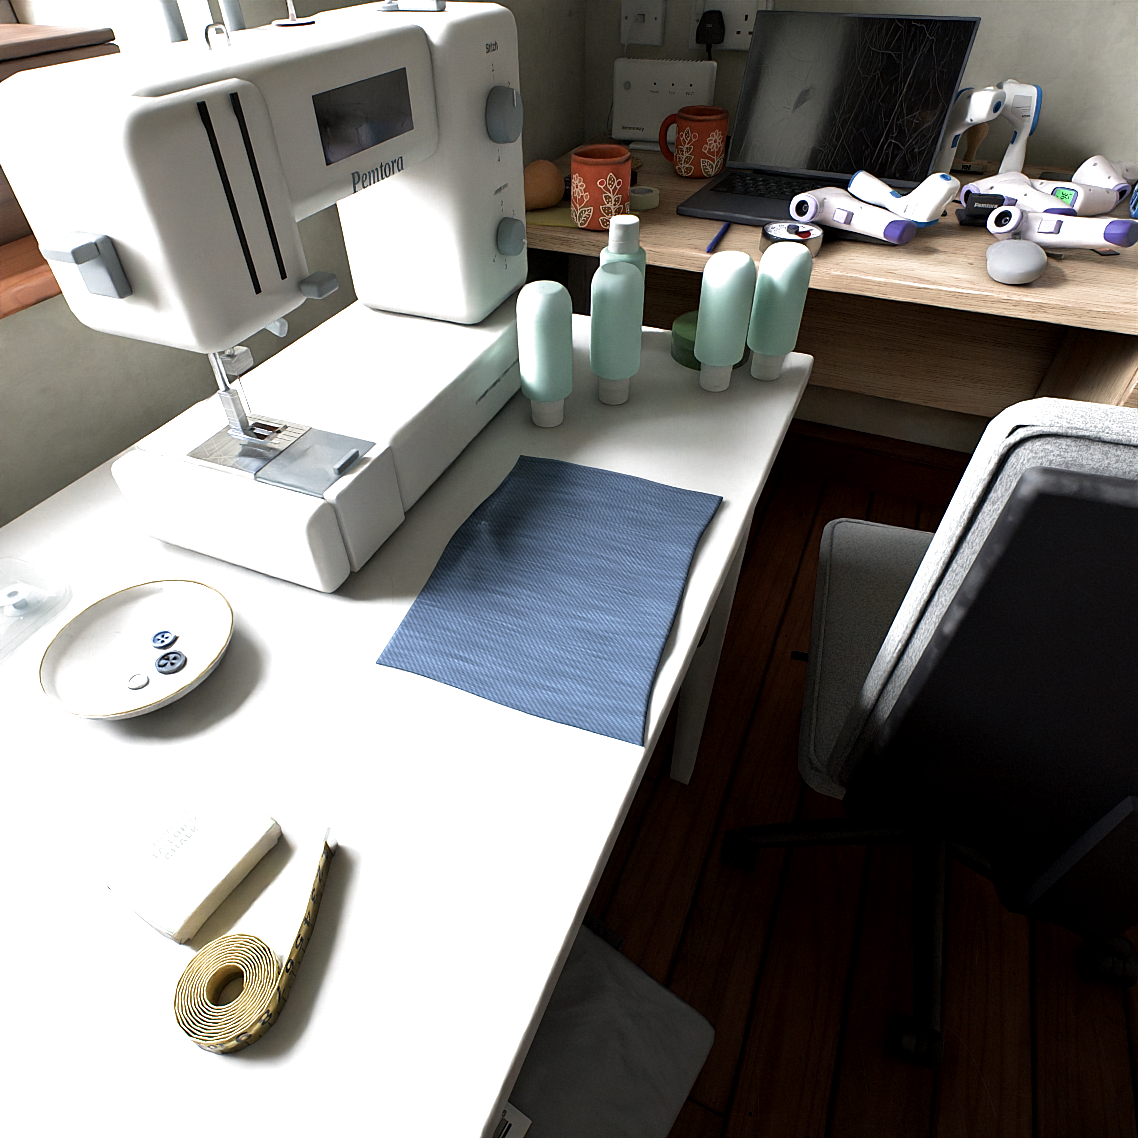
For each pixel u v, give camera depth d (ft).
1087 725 1.566
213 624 1.502
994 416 4.623
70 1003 1.019
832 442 5.776
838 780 2.219
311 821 1.215
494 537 1.744
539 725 1.349
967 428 5.320
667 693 1.398
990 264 2.902
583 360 2.420
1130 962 3.127
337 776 1.277
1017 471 1.295
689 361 2.348
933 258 3.124
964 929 3.392
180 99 1.095
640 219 3.582
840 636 2.752
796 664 4.583
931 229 3.394
